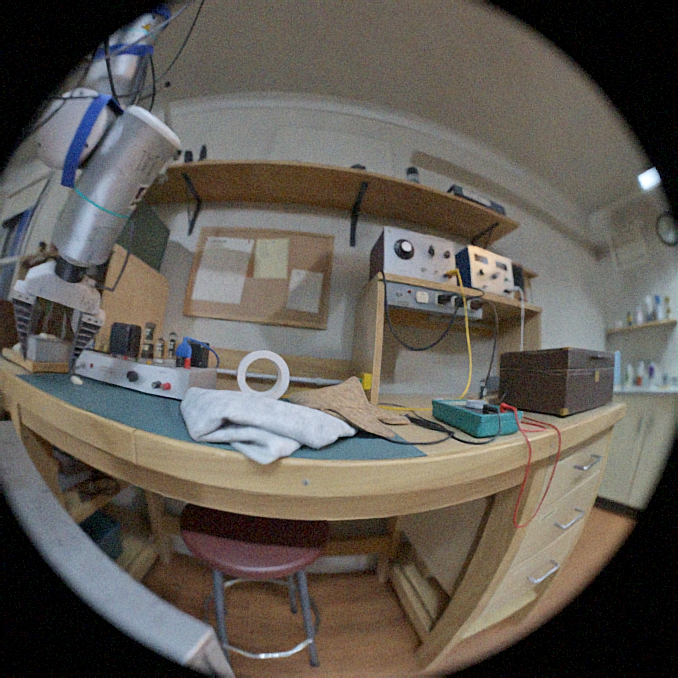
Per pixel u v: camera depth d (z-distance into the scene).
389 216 0.979
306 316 0.893
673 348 0.477
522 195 1.178
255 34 0.547
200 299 0.852
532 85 0.523
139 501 0.713
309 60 0.742
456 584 0.354
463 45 0.484
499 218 0.808
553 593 0.274
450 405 0.379
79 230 0.167
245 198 0.905
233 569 0.252
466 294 0.667
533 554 0.256
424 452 0.248
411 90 0.870
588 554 0.352
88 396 0.237
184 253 0.875
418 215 0.934
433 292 0.660
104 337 0.478
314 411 0.257
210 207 0.910
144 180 0.203
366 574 0.746
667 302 0.514
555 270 1.134
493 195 1.123
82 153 0.126
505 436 0.279
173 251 0.870
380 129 1.078
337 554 0.710
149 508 0.624
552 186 1.185
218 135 0.961
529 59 0.379
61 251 0.162
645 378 0.729
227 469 0.203
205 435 0.211
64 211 0.149
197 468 0.199
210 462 0.201
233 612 0.438
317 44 0.639
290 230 0.920
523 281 0.789
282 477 0.208
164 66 0.597
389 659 0.254
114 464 0.215
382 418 0.382
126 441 0.190
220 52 0.620
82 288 0.223
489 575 0.256
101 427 0.186
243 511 0.233
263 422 0.218
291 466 0.211
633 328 0.866
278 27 0.522
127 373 0.332
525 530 0.260
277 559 0.294
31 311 0.167
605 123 0.404
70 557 0.051
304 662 0.254
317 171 0.740
